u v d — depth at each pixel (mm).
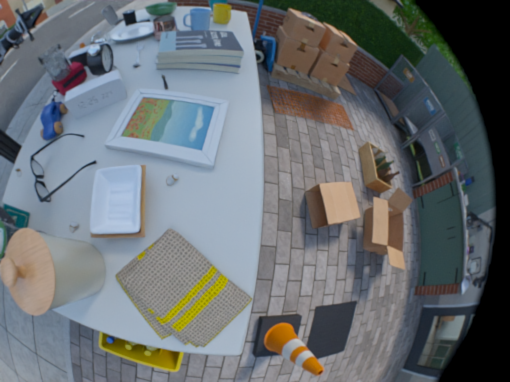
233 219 318
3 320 780
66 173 340
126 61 448
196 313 256
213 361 836
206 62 402
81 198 325
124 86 384
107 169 288
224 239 308
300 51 1135
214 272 275
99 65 349
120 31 495
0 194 1097
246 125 372
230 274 293
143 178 296
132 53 463
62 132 371
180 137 348
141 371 801
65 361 764
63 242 208
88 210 319
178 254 278
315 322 883
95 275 250
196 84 408
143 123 358
